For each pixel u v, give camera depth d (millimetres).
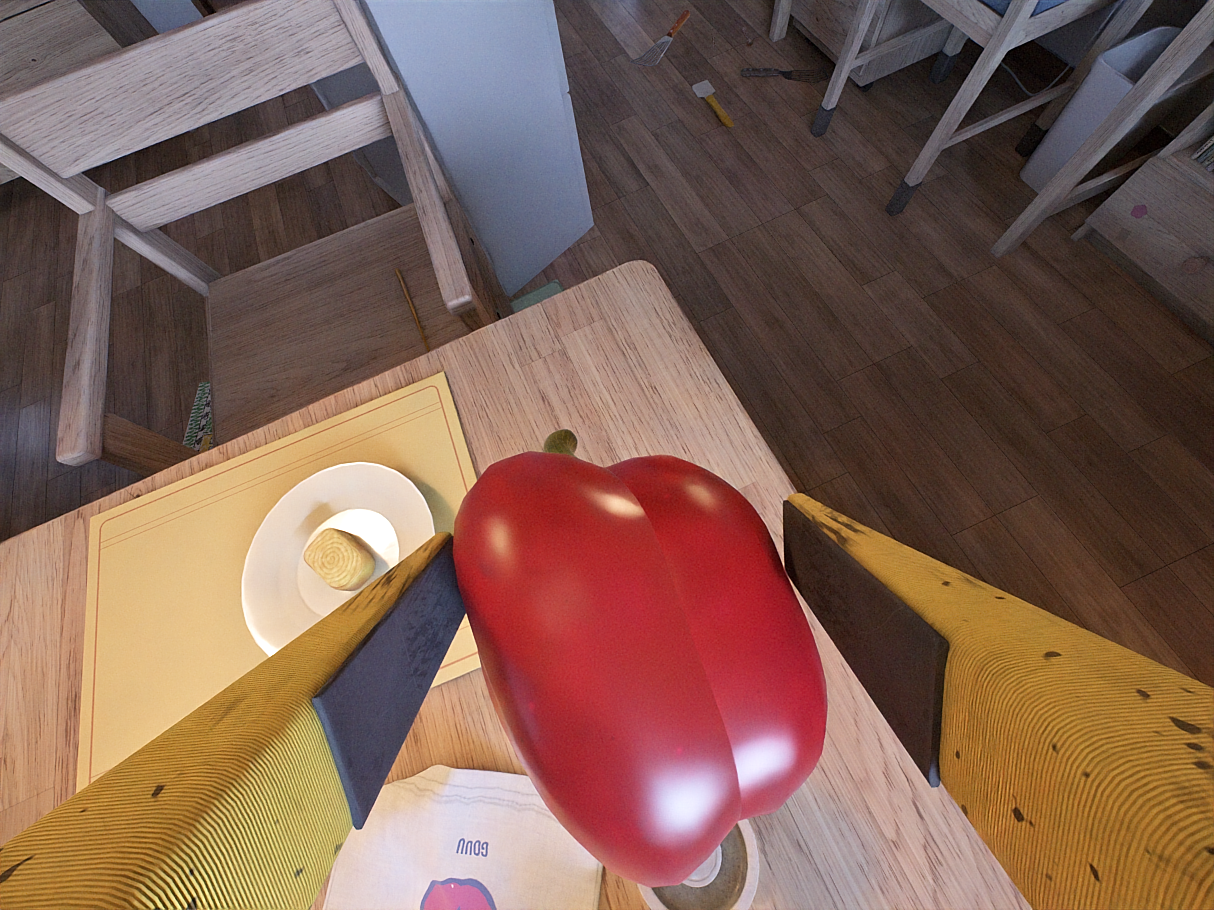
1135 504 957
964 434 1051
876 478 1043
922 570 63
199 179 642
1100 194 1218
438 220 524
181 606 373
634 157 1491
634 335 409
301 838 51
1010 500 991
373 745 63
